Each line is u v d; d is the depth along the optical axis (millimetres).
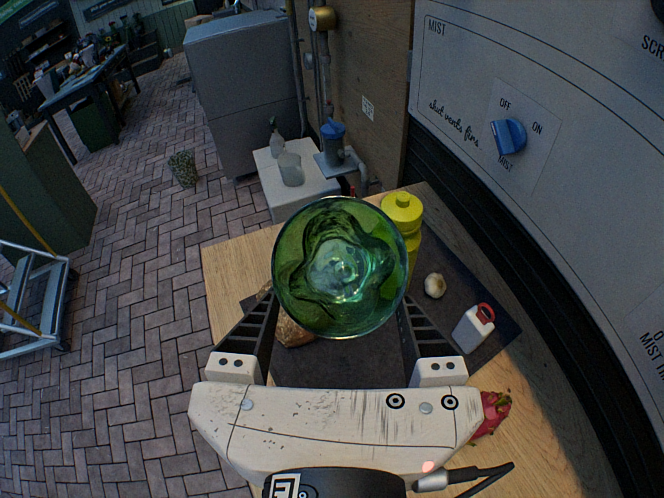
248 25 1430
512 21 247
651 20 103
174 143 2794
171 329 1567
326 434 108
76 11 3575
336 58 1056
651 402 185
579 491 317
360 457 99
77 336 1524
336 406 119
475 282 609
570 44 196
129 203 2281
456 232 699
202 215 2105
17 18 2793
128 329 1565
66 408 1221
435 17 361
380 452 101
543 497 331
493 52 298
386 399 122
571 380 455
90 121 2684
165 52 5083
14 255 1689
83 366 1400
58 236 1816
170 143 2805
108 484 990
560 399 438
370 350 538
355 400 122
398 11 588
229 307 610
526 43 246
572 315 438
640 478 251
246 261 680
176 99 3567
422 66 447
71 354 1443
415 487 99
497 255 622
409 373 157
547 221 318
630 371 219
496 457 398
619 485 298
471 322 461
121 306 1662
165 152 2708
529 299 550
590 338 400
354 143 1204
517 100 297
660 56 113
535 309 537
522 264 548
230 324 586
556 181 286
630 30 128
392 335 553
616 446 327
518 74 279
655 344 185
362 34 796
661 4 82
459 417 112
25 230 1620
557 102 245
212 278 656
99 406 1259
